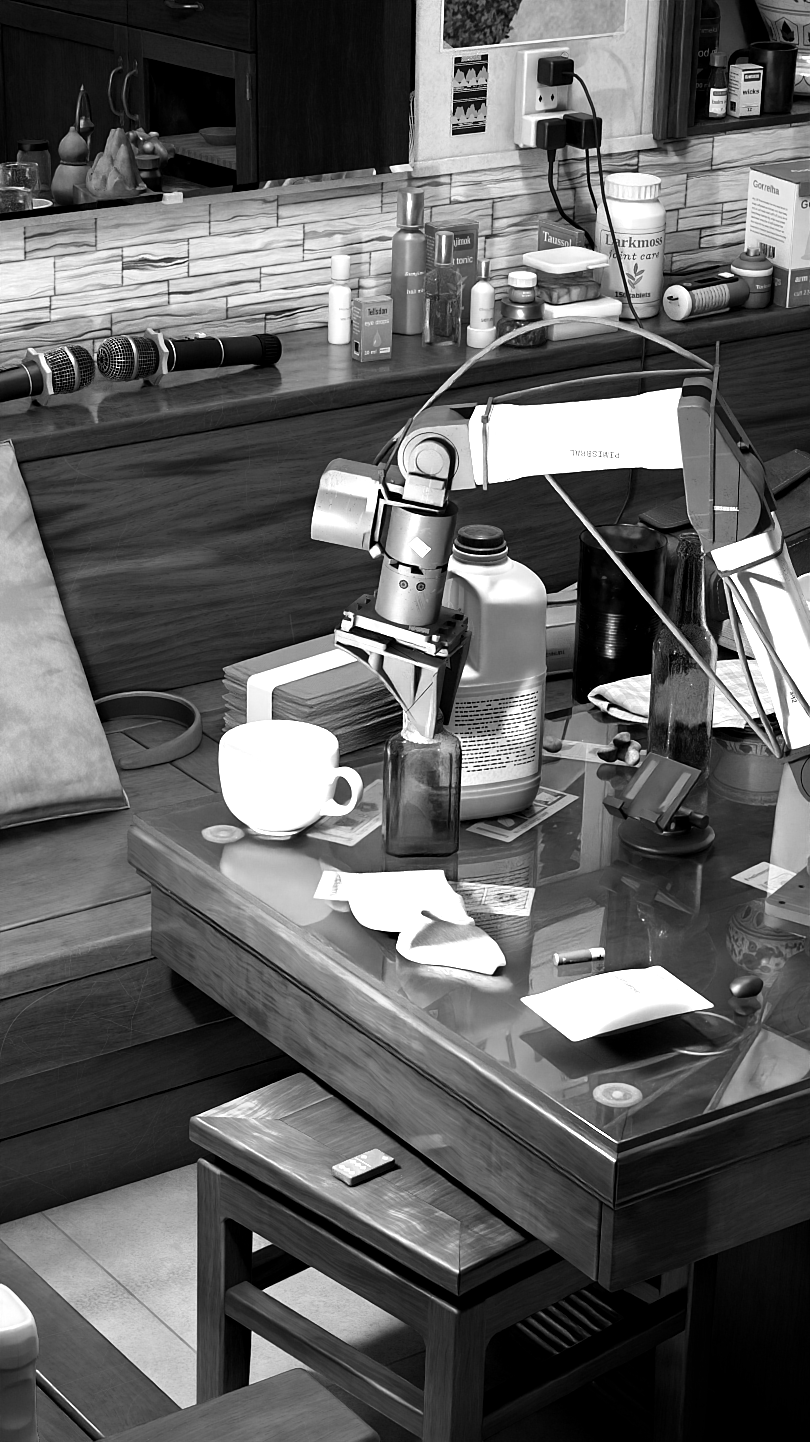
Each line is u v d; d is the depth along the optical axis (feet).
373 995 8.629
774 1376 9.445
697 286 13.040
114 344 11.811
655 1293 9.250
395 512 9.003
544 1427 9.873
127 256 12.196
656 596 11.828
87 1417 7.654
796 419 13.514
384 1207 8.592
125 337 11.873
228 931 9.219
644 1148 7.887
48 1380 7.795
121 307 12.254
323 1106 9.100
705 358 13.099
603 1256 8.043
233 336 12.147
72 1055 10.163
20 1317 7.195
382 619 9.098
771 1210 8.310
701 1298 9.157
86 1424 7.634
